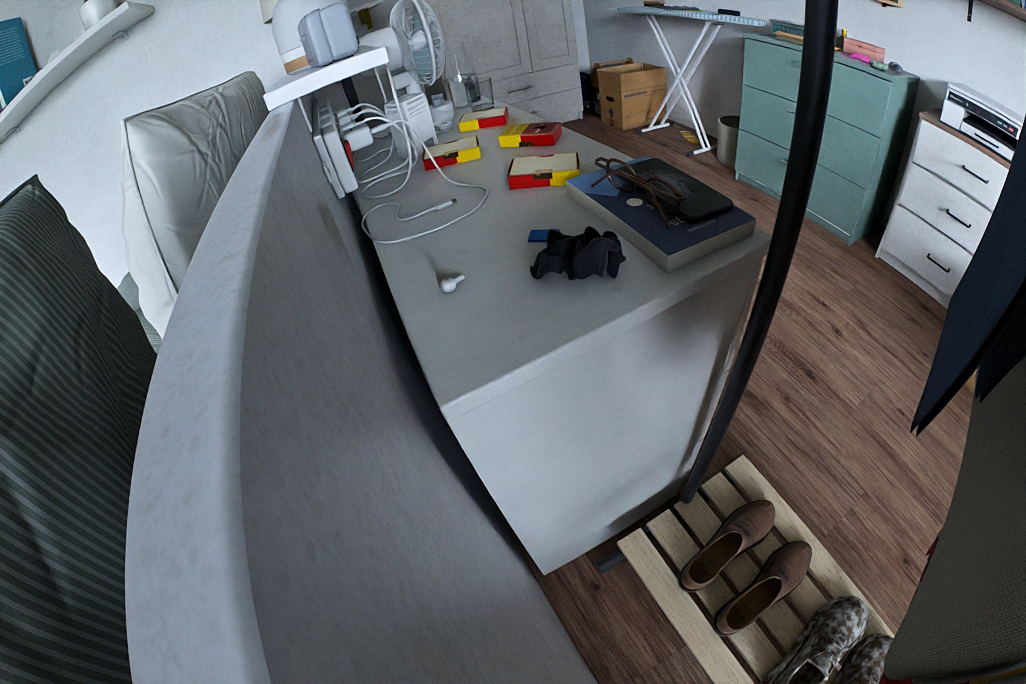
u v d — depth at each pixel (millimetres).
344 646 52
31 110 375
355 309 262
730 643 671
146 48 522
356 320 247
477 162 657
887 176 1311
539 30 2264
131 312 135
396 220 558
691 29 2038
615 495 692
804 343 1184
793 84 1328
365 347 237
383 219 568
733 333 514
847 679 418
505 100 2499
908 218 1164
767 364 1158
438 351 368
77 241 99
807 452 939
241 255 97
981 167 763
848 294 1294
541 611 475
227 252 101
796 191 282
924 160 985
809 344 1178
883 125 1052
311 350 124
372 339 282
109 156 611
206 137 276
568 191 522
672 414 577
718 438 570
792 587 579
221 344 71
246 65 703
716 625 578
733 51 1876
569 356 361
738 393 484
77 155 545
